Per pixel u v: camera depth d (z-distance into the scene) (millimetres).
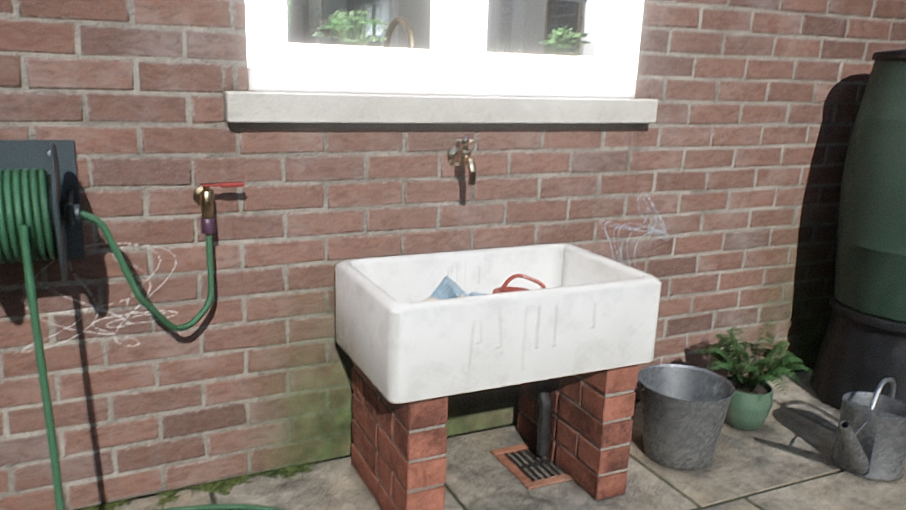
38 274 1771
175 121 1819
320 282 2072
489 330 1745
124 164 1792
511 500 2034
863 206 2516
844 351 2657
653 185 2493
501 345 1770
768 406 2457
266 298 2018
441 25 2078
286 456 2151
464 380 1749
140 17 1736
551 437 2240
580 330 1861
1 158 1679
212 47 1815
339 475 2128
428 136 2105
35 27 1656
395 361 1666
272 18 1885
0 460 1834
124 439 1947
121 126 1773
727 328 2802
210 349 1985
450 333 1702
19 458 1851
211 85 1833
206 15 1793
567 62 2276
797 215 2813
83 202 1774
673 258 2605
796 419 2588
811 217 2848
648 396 2215
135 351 1905
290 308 2053
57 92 1703
